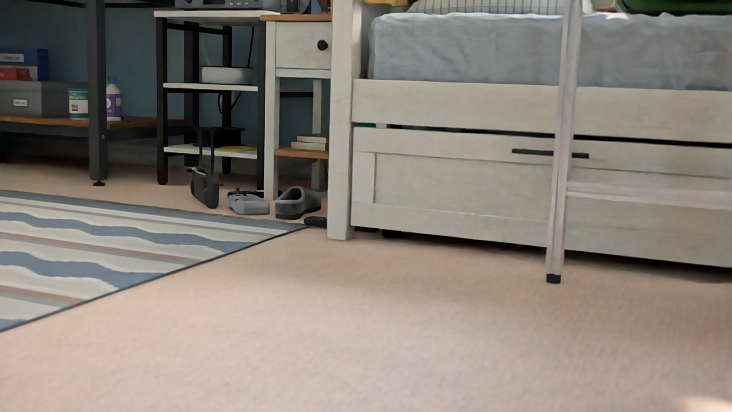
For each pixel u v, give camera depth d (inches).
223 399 39.31
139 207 93.42
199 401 38.97
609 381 43.52
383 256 72.66
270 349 46.77
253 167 129.85
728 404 40.88
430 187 75.36
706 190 65.84
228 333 49.42
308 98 124.80
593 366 45.78
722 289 64.77
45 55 138.60
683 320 55.61
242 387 40.91
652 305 59.22
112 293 57.03
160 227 81.68
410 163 75.83
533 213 71.80
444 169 74.57
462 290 61.64
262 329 50.43
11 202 93.78
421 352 47.15
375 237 81.36
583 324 53.86
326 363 44.79
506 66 72.01
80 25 140.59
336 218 79.12
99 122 109.26
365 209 78.08
